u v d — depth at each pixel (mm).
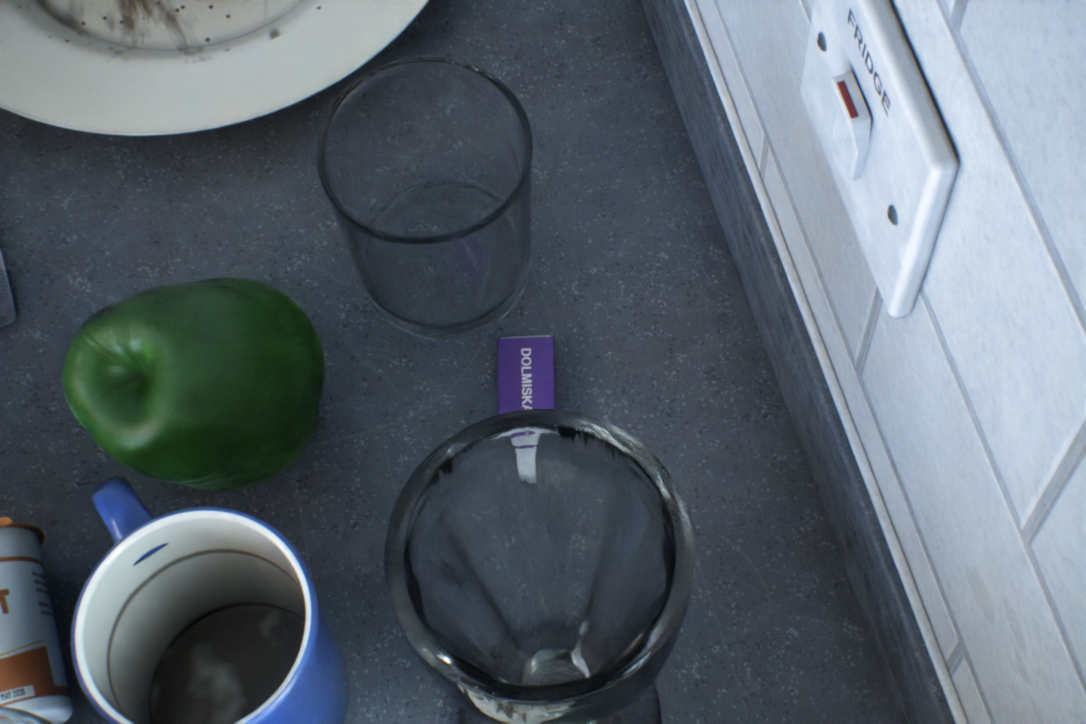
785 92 628
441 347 740
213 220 768
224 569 653
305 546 705
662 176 771
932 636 618
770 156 675
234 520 609
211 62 778
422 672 682
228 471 665
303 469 719
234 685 675
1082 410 430
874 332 595
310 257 759
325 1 791
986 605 550
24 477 720
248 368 649
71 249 764
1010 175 437
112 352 642
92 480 719
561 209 766
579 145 779
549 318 744
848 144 523
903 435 593
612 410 726
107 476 719
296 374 671
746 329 740
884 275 534
